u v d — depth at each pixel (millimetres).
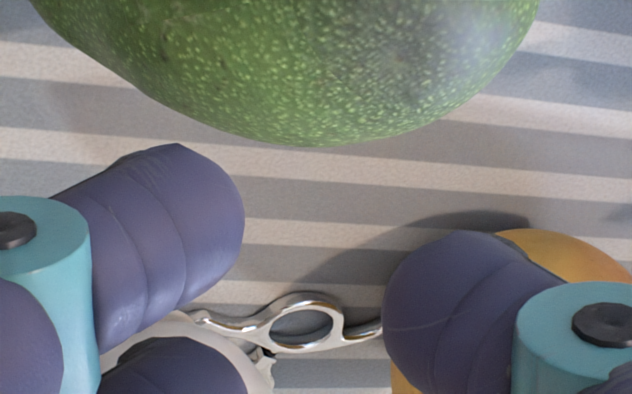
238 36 211
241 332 390
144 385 129
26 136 317
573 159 383
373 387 442
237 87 219
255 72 215
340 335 405
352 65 211
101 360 348
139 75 234
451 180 374
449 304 125
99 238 115
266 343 397
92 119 319
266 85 216
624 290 122
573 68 354
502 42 216
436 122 354
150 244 118
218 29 213
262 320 391
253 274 380
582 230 410
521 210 393
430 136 358
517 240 371
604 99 367
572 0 335
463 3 207
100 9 230
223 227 124
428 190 374
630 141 384
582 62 353
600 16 342
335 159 354
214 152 339
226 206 125
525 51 344
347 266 390
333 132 225
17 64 300
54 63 303
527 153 375
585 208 402
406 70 213
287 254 378
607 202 403
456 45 211
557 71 353
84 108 316
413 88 216
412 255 132
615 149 385
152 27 220
